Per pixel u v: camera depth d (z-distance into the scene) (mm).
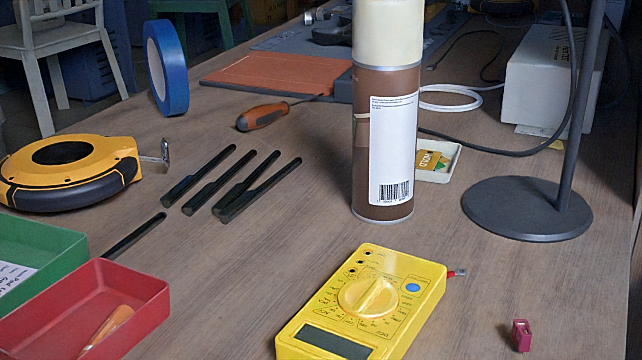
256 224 554
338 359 372
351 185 616
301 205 583
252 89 858
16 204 549
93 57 2851
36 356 411
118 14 2935
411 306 415
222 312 448
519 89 715
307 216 565
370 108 503
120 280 462
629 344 621
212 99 842
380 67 485
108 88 2971
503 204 560
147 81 3266
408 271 450
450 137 702
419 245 519
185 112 781
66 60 2857
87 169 565
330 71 908
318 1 4736
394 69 484
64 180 554
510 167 643
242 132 740
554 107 707
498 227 529
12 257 514
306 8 4733
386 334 392
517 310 444
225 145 707
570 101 615
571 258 499
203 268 497
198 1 2938
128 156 602
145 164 668
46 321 436
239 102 830
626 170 632
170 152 694
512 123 736
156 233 545
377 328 397
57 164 572
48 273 458
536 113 718
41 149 602
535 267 489
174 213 575
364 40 481
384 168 523
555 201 563
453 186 609
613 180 614
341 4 1341
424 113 781
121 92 2650
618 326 427
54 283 437
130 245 521
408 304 417
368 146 519
